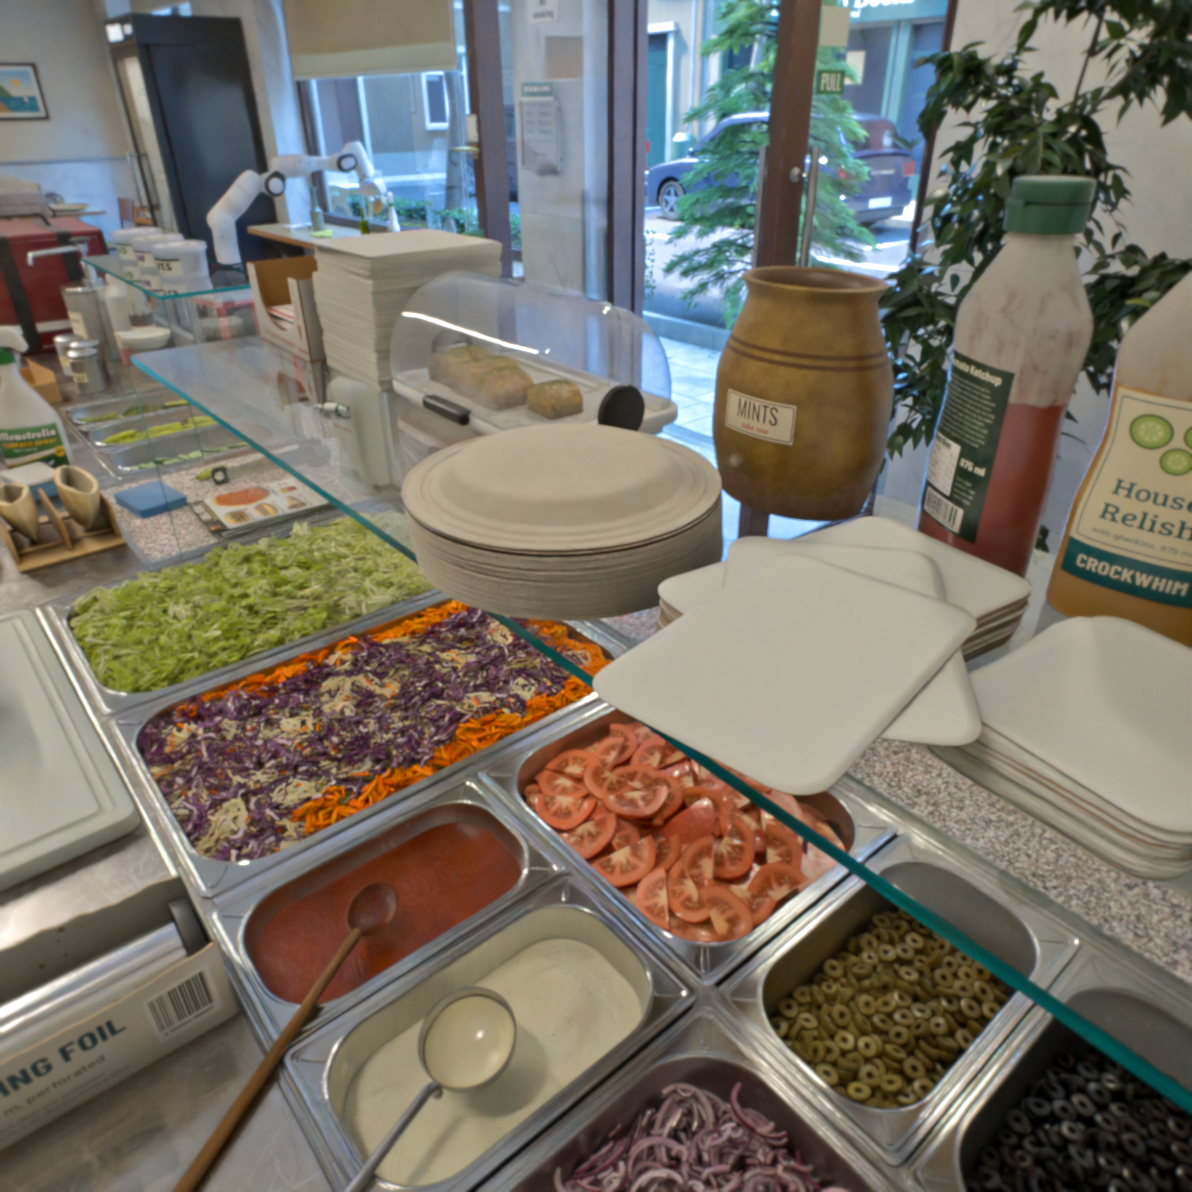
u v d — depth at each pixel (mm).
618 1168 562
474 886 773
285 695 981
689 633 465
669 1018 632
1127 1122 614
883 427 641
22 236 2253
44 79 7169
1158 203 1921
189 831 814
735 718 401
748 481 686
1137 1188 573
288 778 860
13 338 1465
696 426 4535
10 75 7010
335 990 683
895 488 2692
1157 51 1610
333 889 771
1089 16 1502
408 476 629
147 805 833
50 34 7085
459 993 639
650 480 576
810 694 417
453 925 736
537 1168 546
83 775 842
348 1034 625
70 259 2334
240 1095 576
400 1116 610
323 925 737
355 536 1352
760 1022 630
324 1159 550
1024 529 559
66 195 7561
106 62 7389
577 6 3056
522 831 796
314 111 5339
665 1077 611
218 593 1168
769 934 695
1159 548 495
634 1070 598
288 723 940
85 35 7231
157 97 5018
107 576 1242
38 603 1176
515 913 716
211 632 1083
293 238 4943
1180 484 478
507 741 909
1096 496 512
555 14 3144
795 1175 569
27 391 1509
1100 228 1538
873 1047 661
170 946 616
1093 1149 601
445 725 924
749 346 647
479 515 559
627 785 862
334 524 1393
